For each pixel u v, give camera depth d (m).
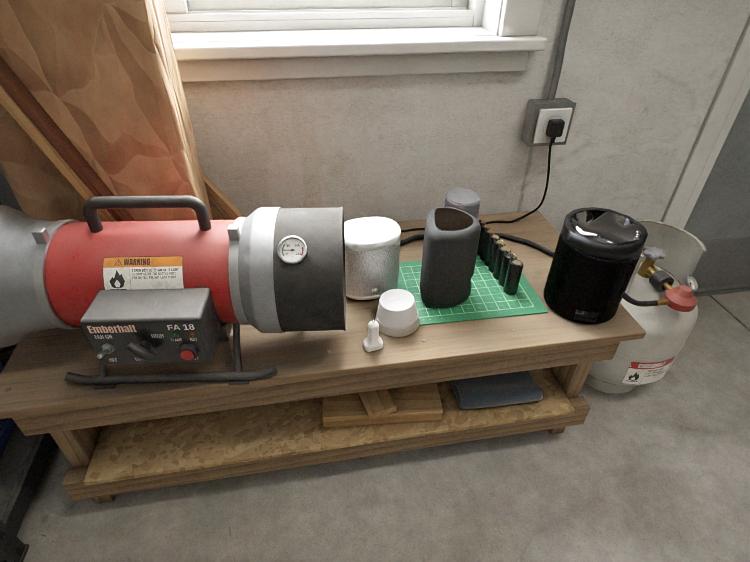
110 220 0.884
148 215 0.934
